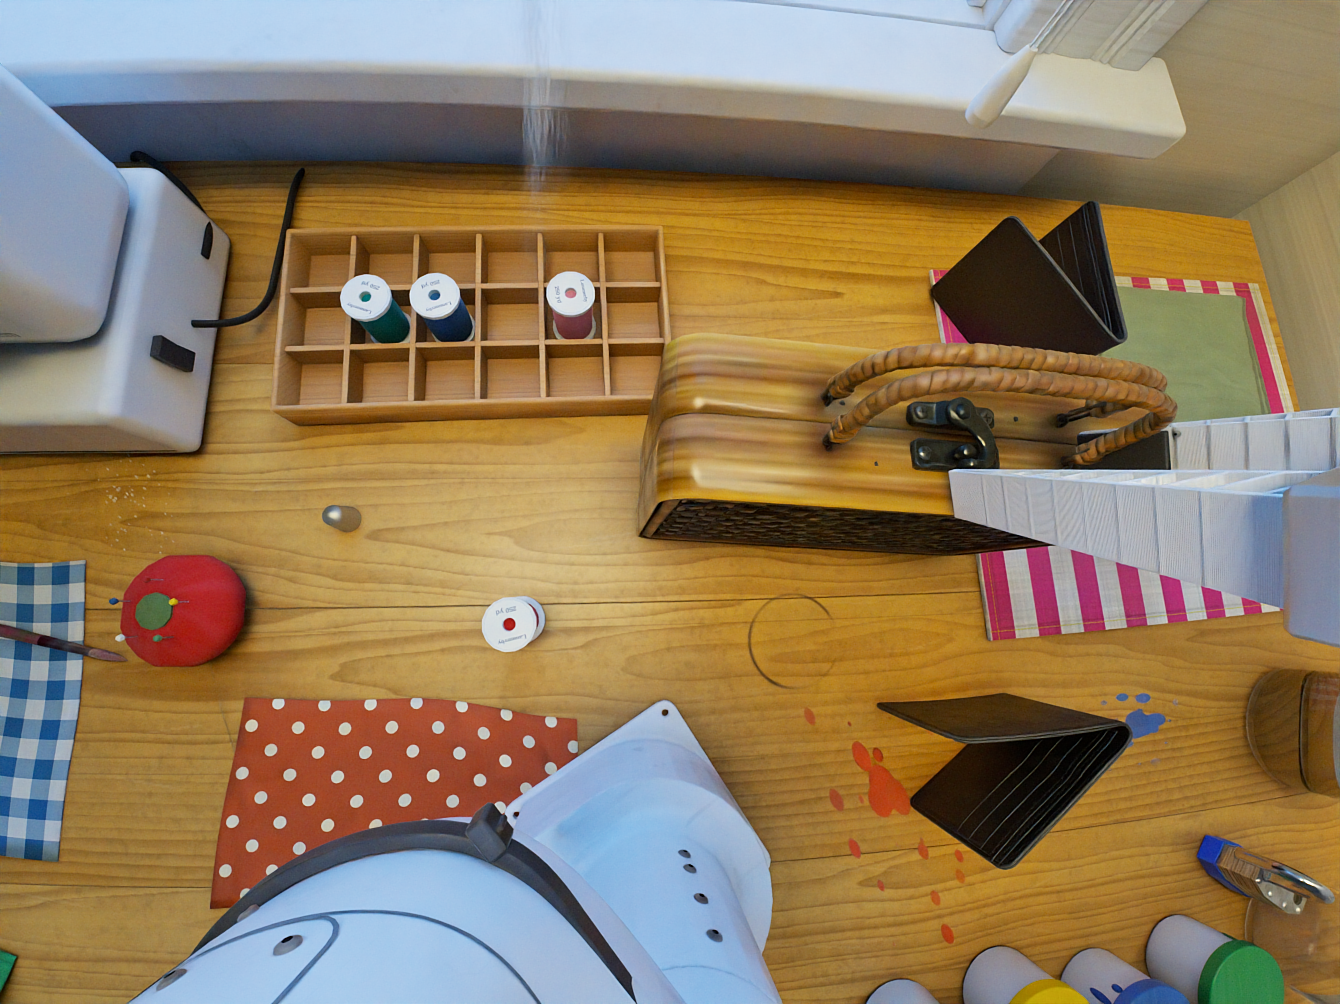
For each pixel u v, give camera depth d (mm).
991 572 358
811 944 310
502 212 379
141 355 278
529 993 61
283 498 331
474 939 61
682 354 199
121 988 274
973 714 301
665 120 366
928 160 402
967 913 321
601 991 73
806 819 323
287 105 341
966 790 302
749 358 197
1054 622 356
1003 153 393
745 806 322
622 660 331
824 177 420
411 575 330
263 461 334
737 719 331
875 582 354
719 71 287
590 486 349
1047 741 293
